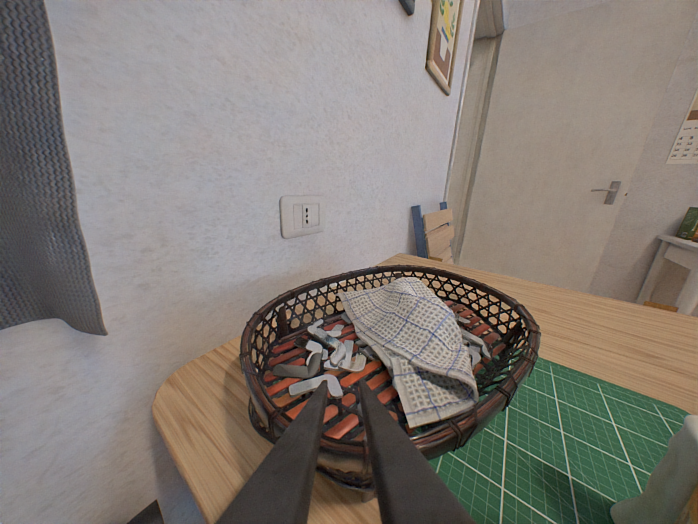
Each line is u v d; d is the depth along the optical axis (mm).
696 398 299
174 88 257
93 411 258
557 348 384
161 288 286
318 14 387
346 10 435
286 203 404
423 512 57
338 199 532
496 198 1873
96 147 220
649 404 286
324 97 435
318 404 123
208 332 347
